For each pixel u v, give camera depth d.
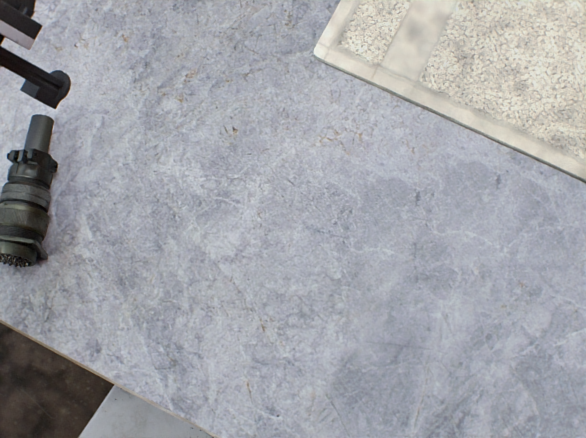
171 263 0.660
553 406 0.629
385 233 0.660
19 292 0.658
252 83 0.688
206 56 0.694
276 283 0.654
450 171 0.668
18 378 1.398
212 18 0.701
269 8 0.701
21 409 1.387
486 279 0.650
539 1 0.691
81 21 0.704
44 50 0.699
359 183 0.668
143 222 0.667
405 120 0.678
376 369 0.639
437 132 0.675
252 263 0.658
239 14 0.701
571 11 0.689
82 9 0.706
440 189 0.666
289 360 0.642
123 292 0.656
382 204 0.664
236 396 0.638
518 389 0.633
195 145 0.678
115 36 0.700
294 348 0.644
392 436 0.628
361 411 0.633
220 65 0.692
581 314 0.643
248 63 0.691
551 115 0.671
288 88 0.686
